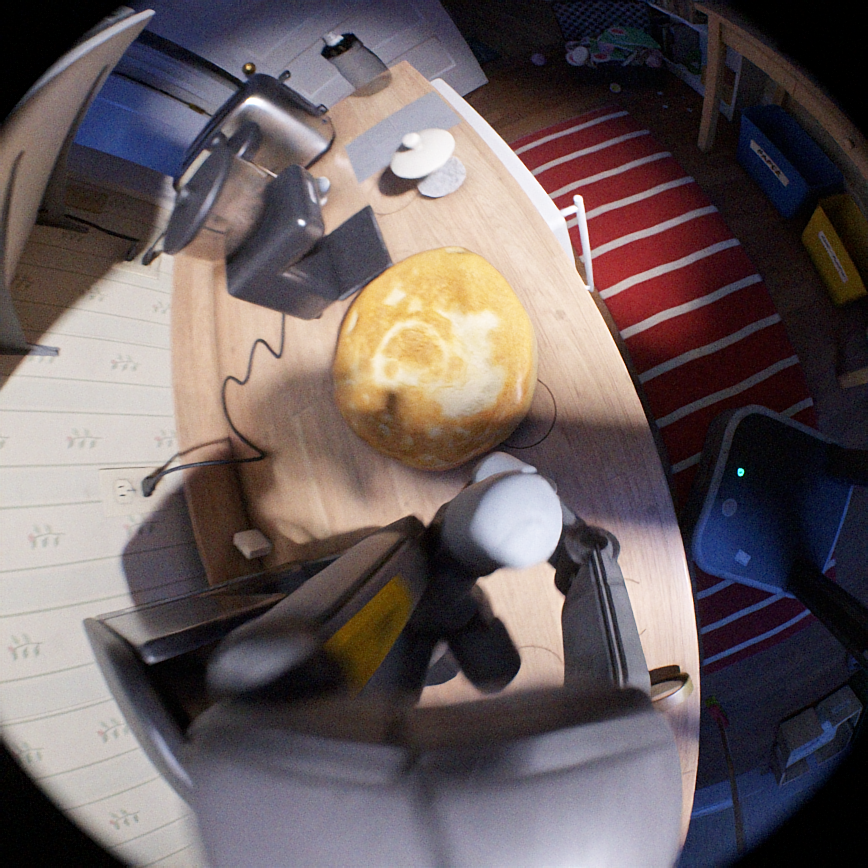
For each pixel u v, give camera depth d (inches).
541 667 12.20
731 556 26.64
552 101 43.04
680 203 35.50
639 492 10.92
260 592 13.04
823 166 14.49
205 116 34.08
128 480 14.96
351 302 16.62
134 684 3.50
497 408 11.80
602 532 3.73
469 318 12.16
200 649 9.47
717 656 32.38
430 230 14.68
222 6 14.35
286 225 10.76
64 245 12.05
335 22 26.33
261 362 19.79
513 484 2.56
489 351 11.89
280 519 18.88
